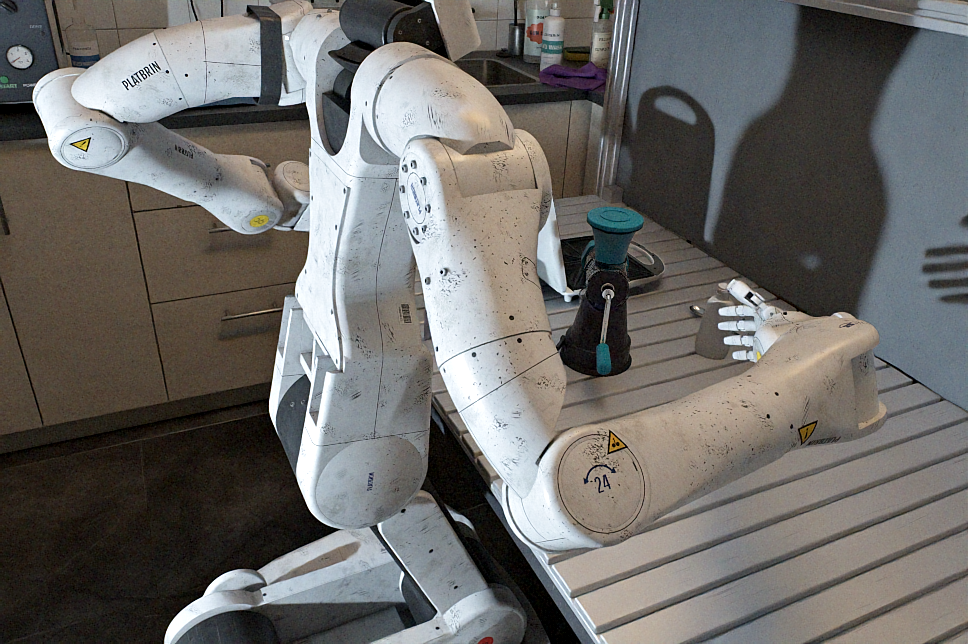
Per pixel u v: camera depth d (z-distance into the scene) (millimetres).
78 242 1870
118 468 2070
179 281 2021
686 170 1748
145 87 892
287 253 2112
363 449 902
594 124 2280
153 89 896
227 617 1117
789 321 833
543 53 2396
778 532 977
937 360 1264
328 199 832
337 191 802
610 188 1970
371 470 923
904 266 1287
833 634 855
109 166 957
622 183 1978
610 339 1244
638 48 1827
